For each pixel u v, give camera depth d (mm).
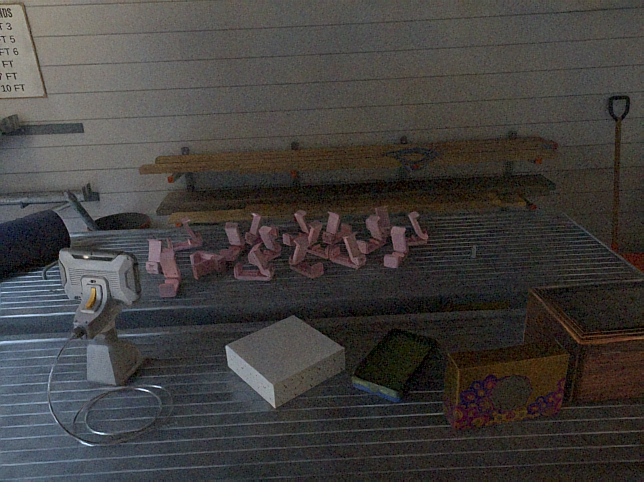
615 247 3429
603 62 3244
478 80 3263
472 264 1468
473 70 3239
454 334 1152
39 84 3198
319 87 3253
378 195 3254
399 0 3075
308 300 1312
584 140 3430
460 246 1577
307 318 1330
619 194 3582
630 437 867
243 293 1371
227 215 3148
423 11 3101
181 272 1503
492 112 3342
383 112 3323
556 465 820
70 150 3365
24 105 3251
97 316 980
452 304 1323
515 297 1320
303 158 3150
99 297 1000
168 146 3371
